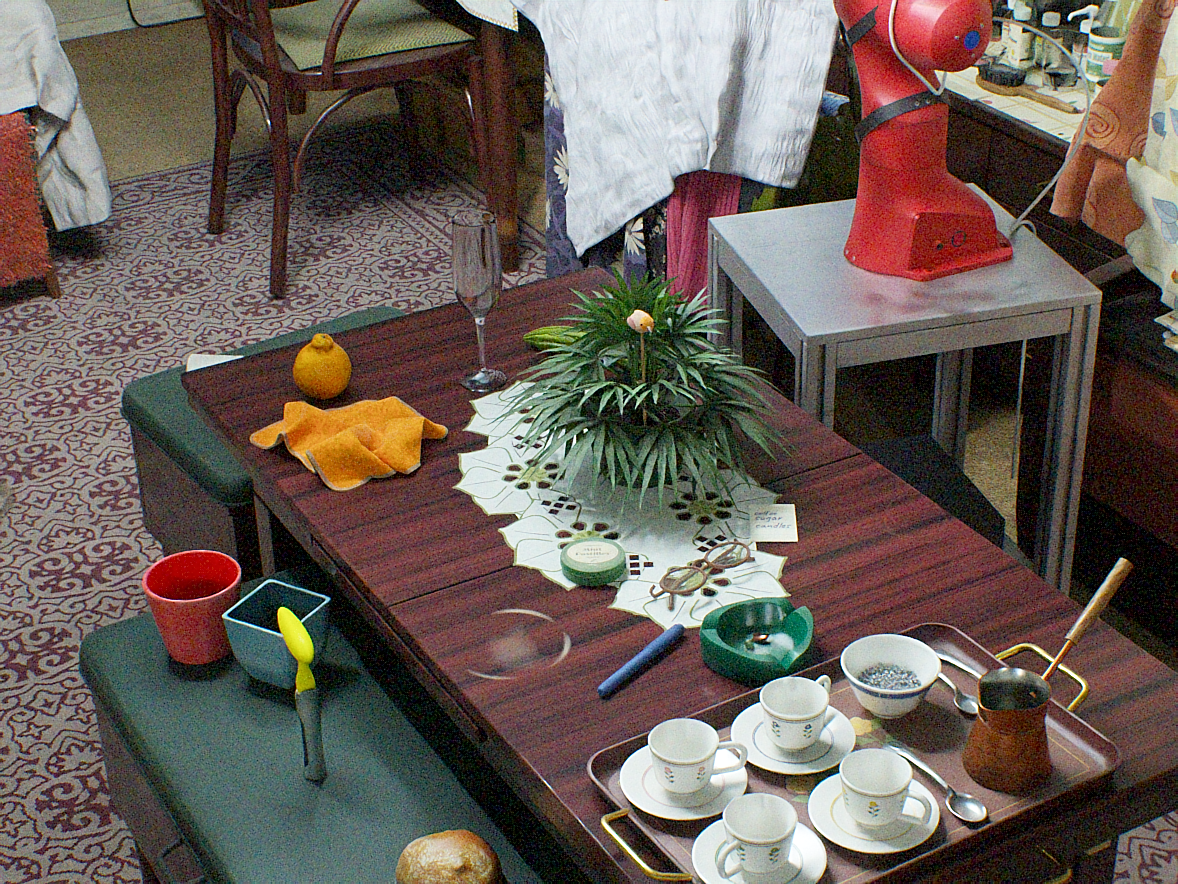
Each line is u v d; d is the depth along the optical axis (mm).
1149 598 3033
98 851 2691
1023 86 3464
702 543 2197
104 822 2742
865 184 2704
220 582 2362
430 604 2109
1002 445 3575
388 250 4339
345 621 2398
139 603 3197
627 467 2186
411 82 4065
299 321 4052
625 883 1750
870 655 1947
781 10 3057
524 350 2604
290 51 4028
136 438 2969
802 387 2619
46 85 3977
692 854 1739
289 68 3982
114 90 5264
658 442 2206
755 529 2216
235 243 4389
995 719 1797
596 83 3236
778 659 2003
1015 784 1817
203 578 2367
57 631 3135
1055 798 1791
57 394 3808
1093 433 2985
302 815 2095
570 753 1891
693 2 3088
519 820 2082
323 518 2261
